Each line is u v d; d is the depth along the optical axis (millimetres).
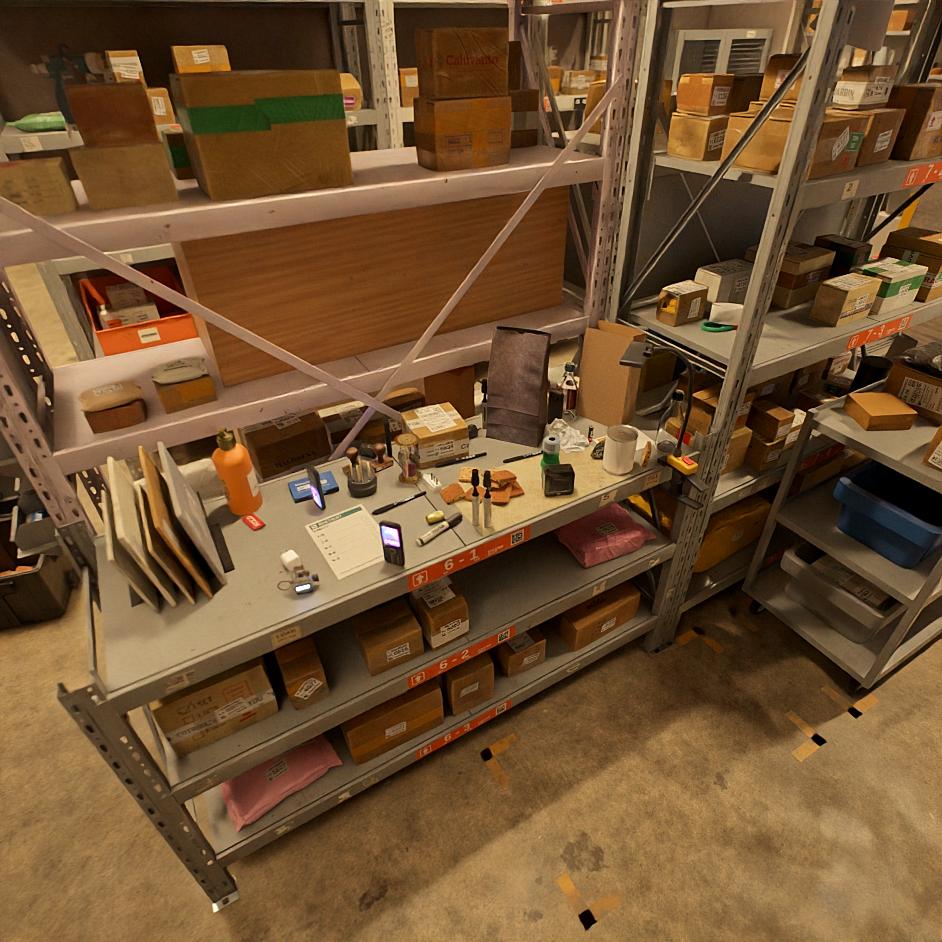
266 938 1502
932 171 1514
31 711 2023
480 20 3255
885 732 1918
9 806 1772
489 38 1377
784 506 2021
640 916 1528
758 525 2271
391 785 1805
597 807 1745
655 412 2262
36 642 2255
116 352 2743
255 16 2757
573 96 3204
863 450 1669
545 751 1883
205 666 1128
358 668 1502
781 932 1497
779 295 1898
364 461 1630
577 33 3564
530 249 1783
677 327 1792
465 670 1696
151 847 1676
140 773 1186
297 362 1452
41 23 2422
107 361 1660
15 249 1075
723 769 1829
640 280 1766
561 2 2919
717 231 2014
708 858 1633
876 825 1694
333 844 1675
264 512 1461
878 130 1409
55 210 1163
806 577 2026
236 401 1465
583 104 3243
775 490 2372
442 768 1844
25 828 1721
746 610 2330
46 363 1594
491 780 1813
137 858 1654
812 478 2288
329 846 1671
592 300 1847
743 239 2102
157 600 1226
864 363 2137
